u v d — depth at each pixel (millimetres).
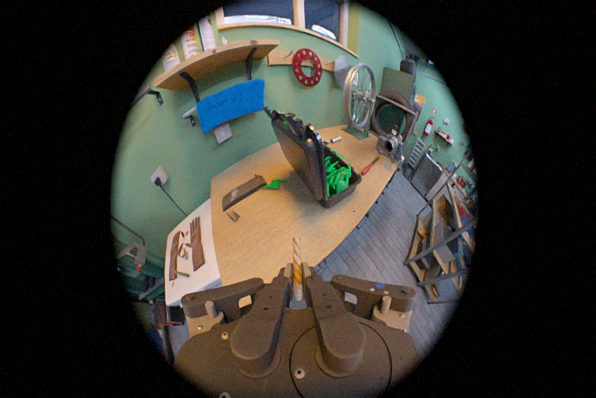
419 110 884
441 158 814
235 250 334
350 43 346
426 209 1238
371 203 401
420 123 1021
